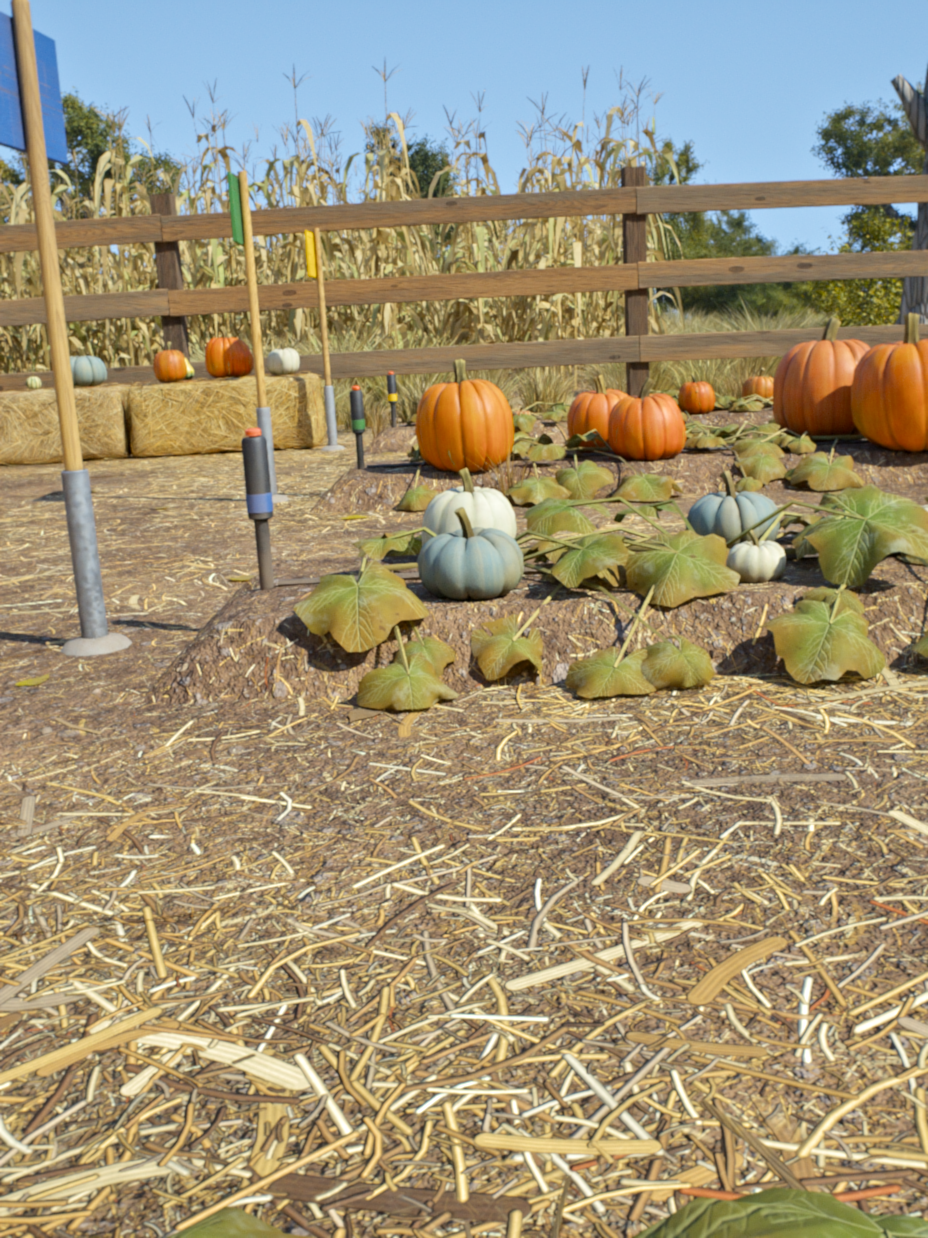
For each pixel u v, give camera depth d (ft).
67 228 20.157
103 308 20.470
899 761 4.234
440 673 5.417
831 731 4.589
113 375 20.736
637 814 3.904
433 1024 2.756
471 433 11.443
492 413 11.482
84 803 4.260
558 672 5.461
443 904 3.350
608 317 44.132
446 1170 2.257
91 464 18.570
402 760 4.535
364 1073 2.581
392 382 18.428
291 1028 2.769
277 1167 2.289
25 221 35.405
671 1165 2.235
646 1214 2.111
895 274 20.339
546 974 2.949
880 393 11.415
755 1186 2.163
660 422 11.637
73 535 6.392
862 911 3.169
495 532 5.969
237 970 3.046
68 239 20.199
